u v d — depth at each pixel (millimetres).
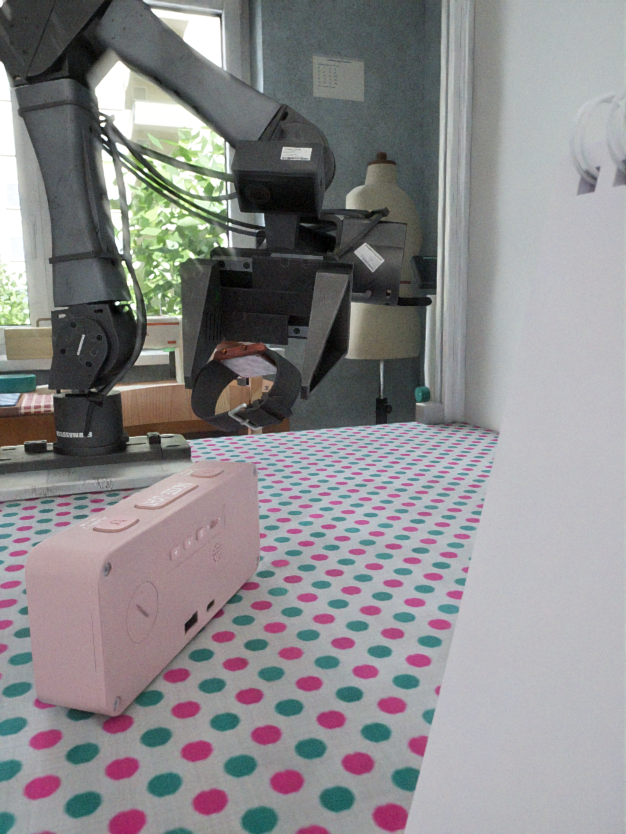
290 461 677
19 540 458
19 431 1742
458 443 751
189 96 556
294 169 483
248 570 380
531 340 124
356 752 237
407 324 2346
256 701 268
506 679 117
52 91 567
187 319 476
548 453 116
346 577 388
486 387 829
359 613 343
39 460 606
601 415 106
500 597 122
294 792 218
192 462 629
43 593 247
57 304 600
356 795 216
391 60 2538
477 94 804
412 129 2613
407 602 355
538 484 117
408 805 211
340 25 2449
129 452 632
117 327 607
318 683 280
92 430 622
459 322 858
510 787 112
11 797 217
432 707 262
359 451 718
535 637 112
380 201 2242
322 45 2437
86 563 242
